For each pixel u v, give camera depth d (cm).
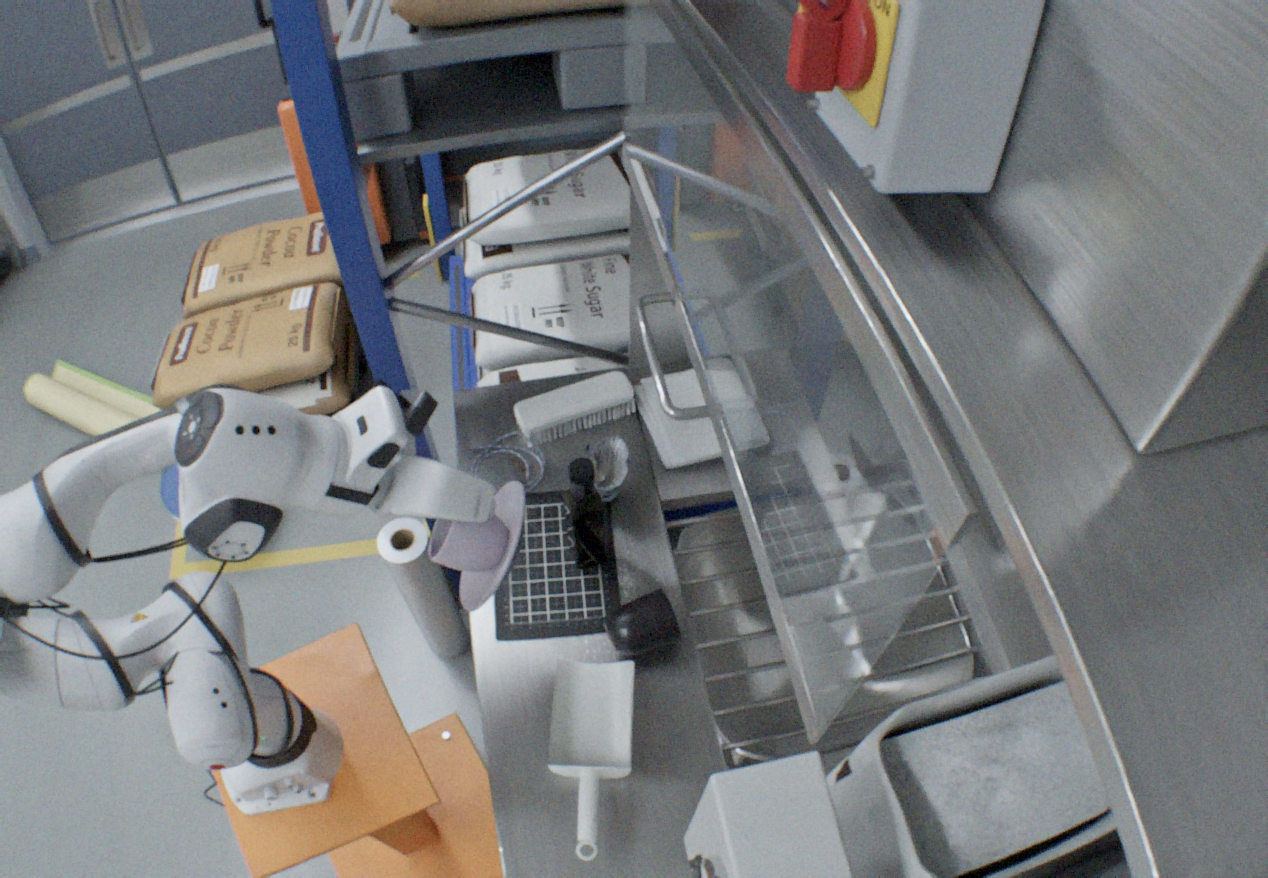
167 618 76.8
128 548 207.9
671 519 206.1
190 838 155.3
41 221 301.8
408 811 101.9
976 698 68.6
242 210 319.5
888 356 34.3
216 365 198.9
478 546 78.4
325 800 101.8
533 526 114.3
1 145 257.5
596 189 226.4
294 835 97.8
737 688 116.0
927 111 31.0
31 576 55.0
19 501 55.8
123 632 72.5
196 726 71.1
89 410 226.9
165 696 76.0
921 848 60.7
